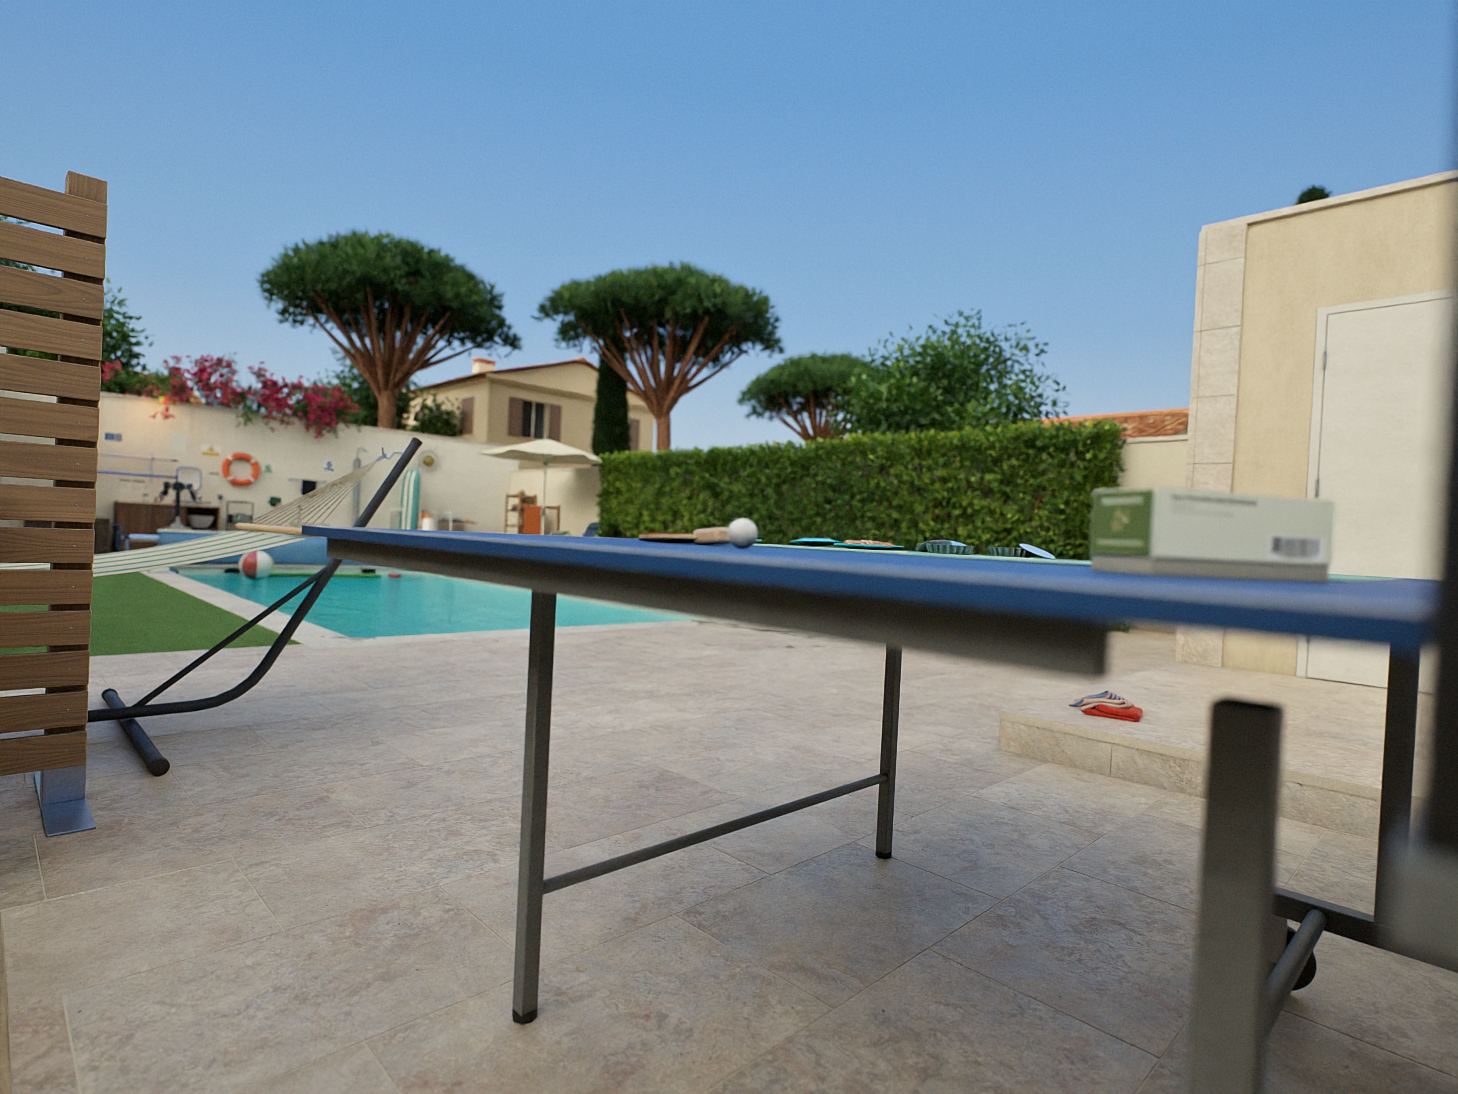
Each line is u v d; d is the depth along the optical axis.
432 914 1.520
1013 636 0.424
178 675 2.729
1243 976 0.481
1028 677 4.726
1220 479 4.532
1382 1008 1.356
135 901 1.514
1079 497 7.987
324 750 2.553
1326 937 1.606
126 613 5.633
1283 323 4.366
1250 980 0.479
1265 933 0.482
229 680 3.542
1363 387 4.098
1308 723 3.037
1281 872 1.932
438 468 16.656
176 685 3.390
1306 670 4.242
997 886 1.772
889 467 9.743
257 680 2.896
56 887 1.554
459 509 17.028
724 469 11.909
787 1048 1.172
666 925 1.522
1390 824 1.259
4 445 1.865
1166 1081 1.140
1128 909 1.689
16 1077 1.036
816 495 10.491
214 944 1.377
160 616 5.528
